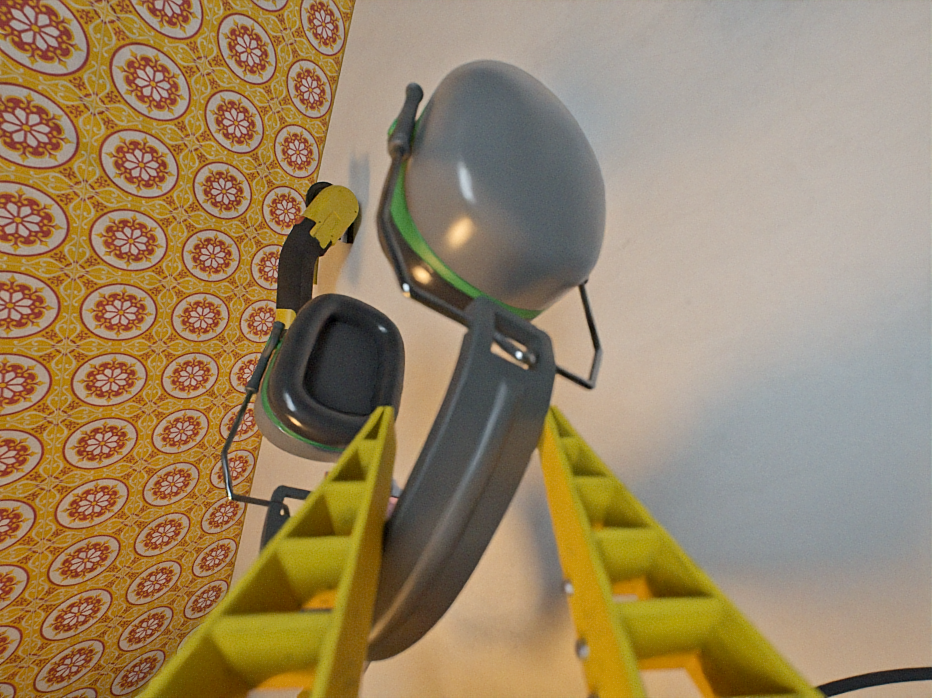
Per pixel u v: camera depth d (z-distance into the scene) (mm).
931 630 309
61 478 543
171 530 694
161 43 482
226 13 523
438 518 99
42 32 409
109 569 632
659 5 412
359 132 643
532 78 149
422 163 124
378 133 621
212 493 734
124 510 621
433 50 566
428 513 98
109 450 578
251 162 605
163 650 759
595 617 71
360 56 643
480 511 104
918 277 314
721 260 383
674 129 404
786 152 357
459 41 542
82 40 432
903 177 318
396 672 595
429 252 132
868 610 328
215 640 63
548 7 476
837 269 339
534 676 480
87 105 450
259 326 701
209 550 768
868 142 329
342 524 93
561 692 462
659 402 410
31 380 487
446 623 548
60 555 572
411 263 136
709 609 66
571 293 459
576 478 91
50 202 452
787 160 357
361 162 640
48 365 495
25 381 483
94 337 522
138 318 554
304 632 63
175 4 481
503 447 103
